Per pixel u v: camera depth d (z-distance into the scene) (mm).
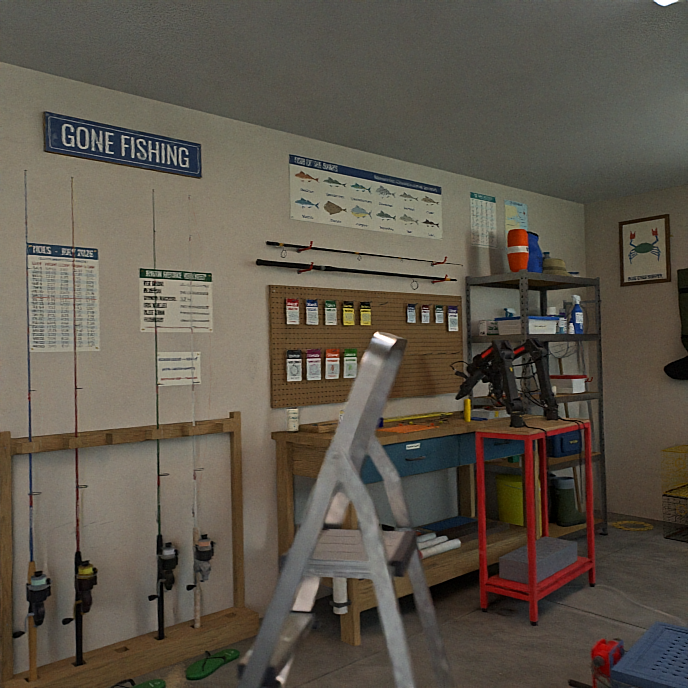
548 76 2914
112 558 2884
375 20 2388
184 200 3153
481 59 2727
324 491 1367
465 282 4484
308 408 3596
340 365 3719
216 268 3254
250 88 2963
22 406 2667
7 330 2639
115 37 2470
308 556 1364
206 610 3168
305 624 1601
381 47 2598
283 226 3523
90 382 2600
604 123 3542
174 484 3080
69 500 2774
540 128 3593
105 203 2908
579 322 4671
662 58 2767
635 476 5209
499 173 4481
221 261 3274
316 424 3438
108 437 2808
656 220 5064
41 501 2703
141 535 2971
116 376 2917
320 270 3597
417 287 4061
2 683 2552
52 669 2656
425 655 2902
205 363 3201
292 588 1366
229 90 2980
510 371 3449
